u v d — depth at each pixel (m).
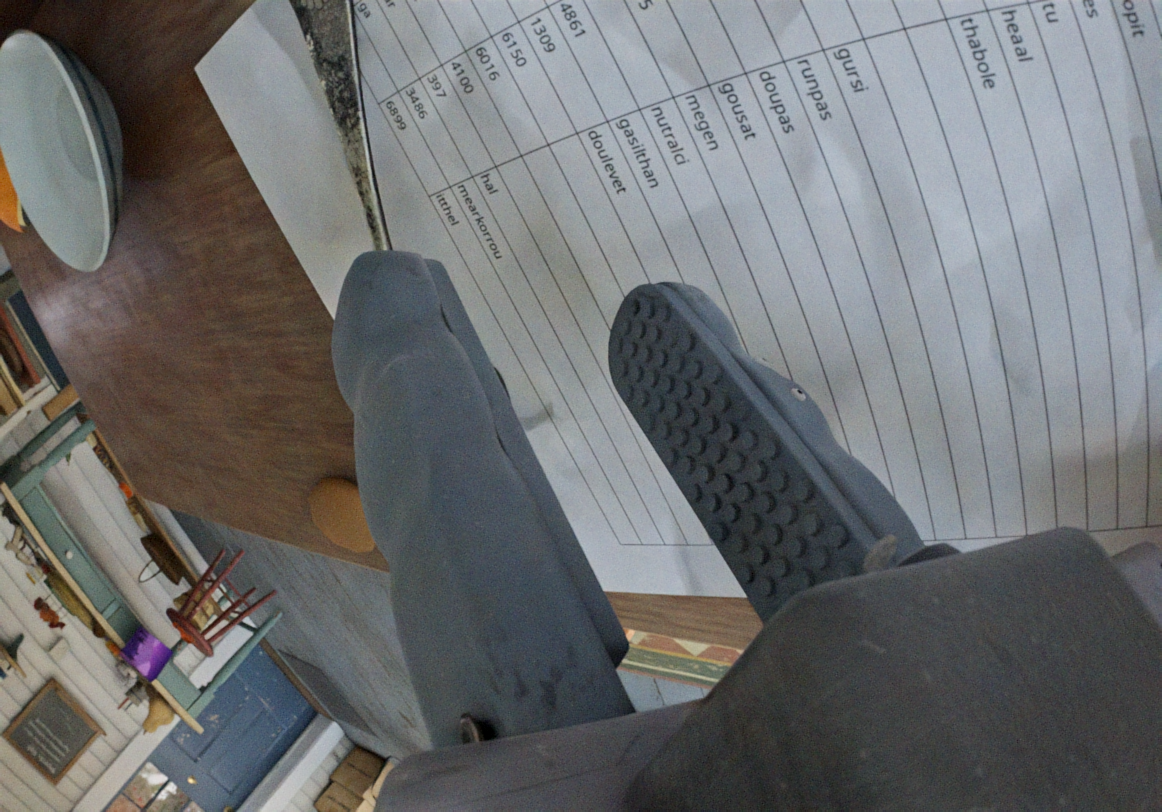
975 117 0.106
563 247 0.170
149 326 0.311
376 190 0.175
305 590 3.042
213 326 0.277
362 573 2.587
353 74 0.161
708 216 0.147
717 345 0.117
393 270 0.102
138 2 0.186
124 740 3.186
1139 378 0.114
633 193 0.152
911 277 0.132
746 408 0.107
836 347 0.150
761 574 0.104
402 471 0.080
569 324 0.184
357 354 0.098
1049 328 0.121
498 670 0.058
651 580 0.230
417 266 0.105
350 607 2.870
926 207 0.122
